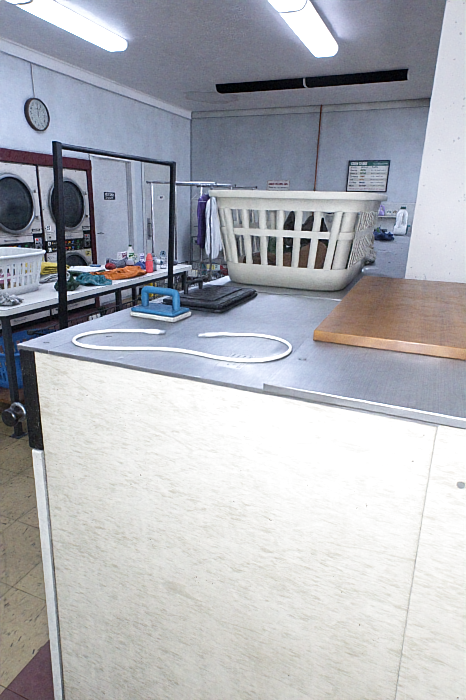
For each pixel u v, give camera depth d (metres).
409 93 6.700
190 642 0.831
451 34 1.298
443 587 0.613
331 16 4.001
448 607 0.617
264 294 1.288
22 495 2.501
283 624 0.738
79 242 6.221
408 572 0.631
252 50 4.925
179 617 0.826
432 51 4.874
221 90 6.382
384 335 0.793
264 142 8.055
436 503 0.587
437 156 1.381
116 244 7.104
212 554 0.759
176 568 0.799
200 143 8.501
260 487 0.689
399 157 7.319
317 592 0.698
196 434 0.710
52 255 5.816
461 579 0.601
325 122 7.601
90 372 0.761
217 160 8.458
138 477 0.780
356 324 0.860
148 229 7.677
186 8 3.909
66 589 0.930
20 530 2.245
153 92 6.998
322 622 0.708
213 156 8.468
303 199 1.262
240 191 1.300
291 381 0.631
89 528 0.859
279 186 8.142
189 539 0.770
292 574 0.707
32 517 2.334
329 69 5.558
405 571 0.633
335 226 1.259
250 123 8.065
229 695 0.826
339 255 1.304
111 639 0.915
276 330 0.932
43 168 5.514
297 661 0.746
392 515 0.619
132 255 4.780
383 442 0.597
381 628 0.670
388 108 7.210
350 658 0.705
